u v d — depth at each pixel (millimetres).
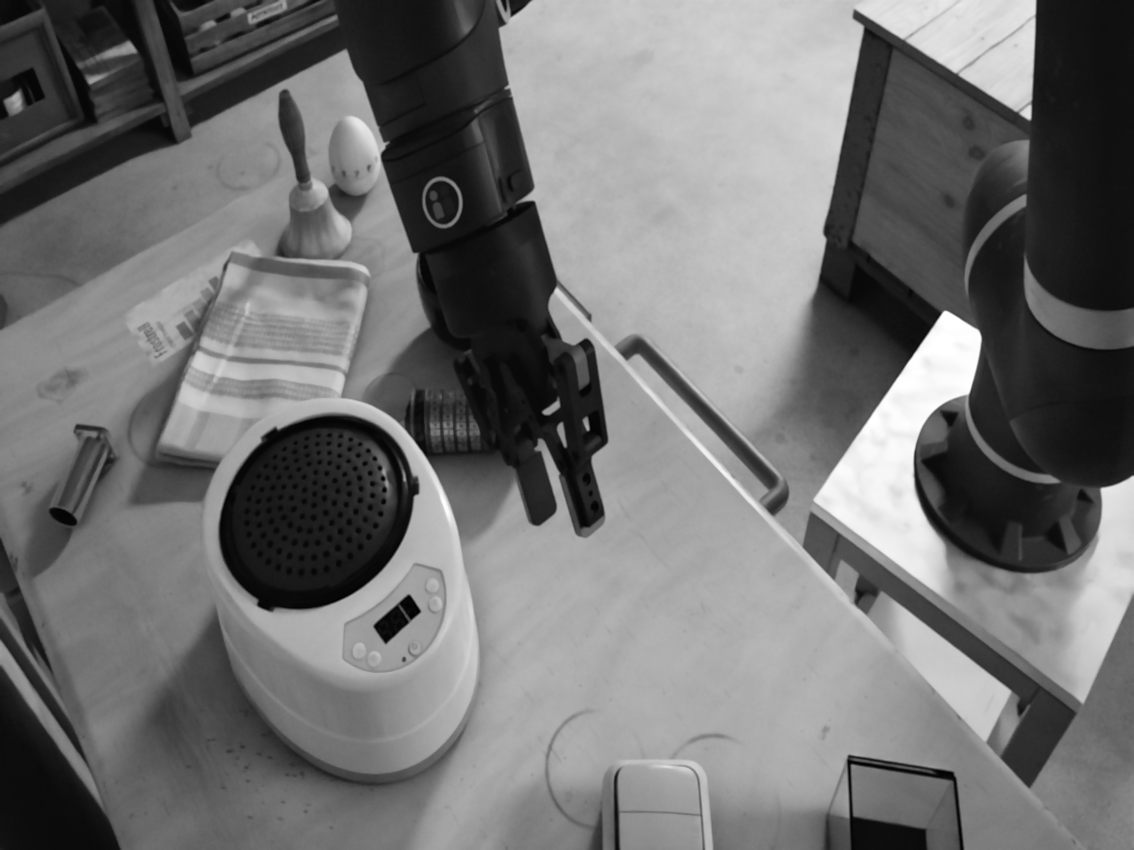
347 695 687
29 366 1028
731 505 907
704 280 2357
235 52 2718
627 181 2573
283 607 710
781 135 2667
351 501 749
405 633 701
